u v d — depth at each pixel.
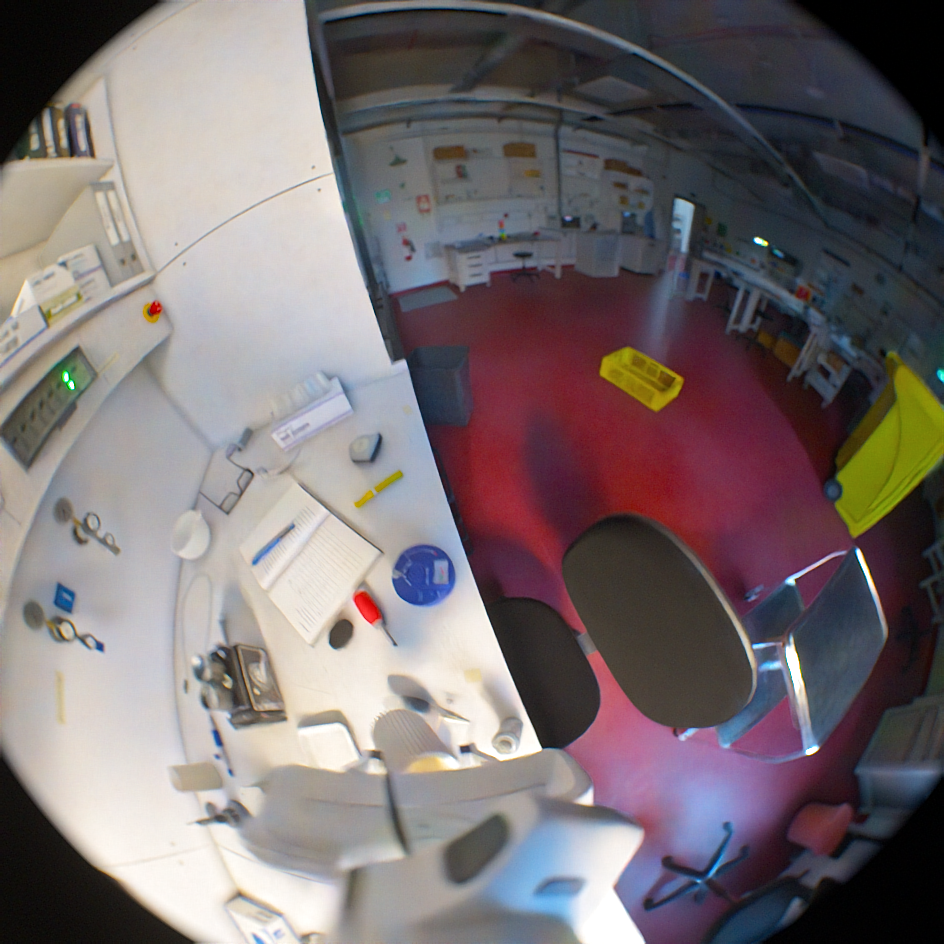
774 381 2.013
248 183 0.257
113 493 0.260
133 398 0.349
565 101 1.820
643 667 0.314
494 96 1.321
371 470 0.565
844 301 1.852
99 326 0.144
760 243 3.198
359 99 1.342
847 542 0.799
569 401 1.976
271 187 0.294
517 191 3.252
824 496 1.091
